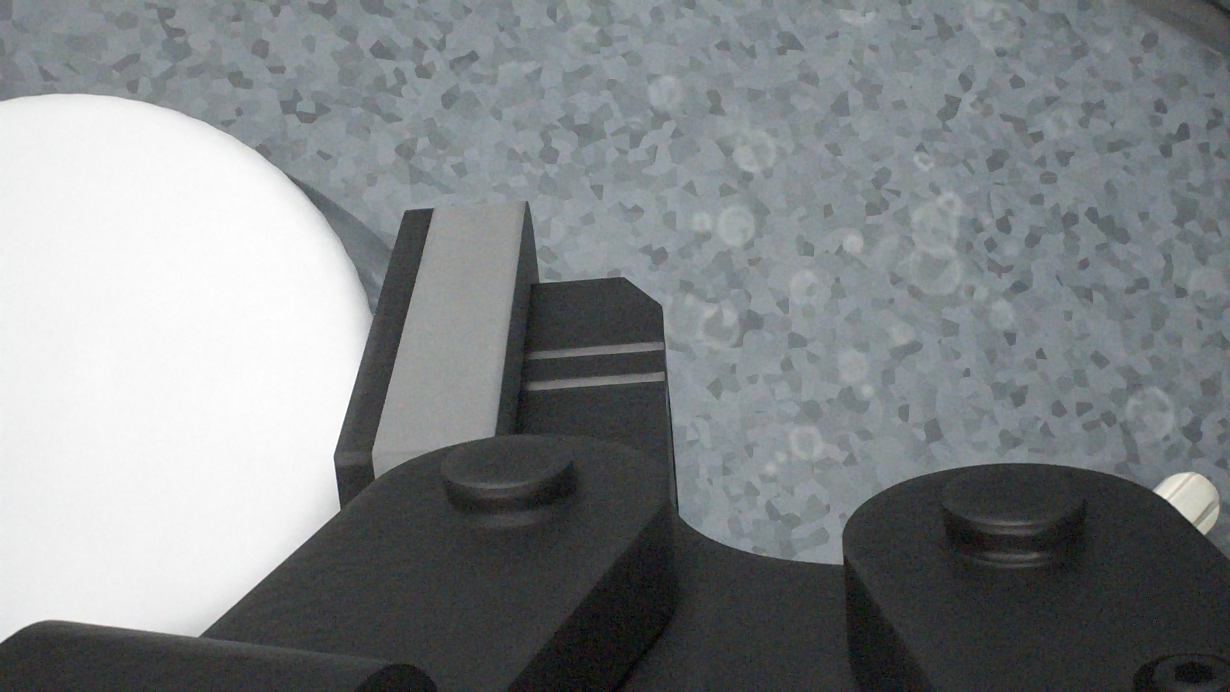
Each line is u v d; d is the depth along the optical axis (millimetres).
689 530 97
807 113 277
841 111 278
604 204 268
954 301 274
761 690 84
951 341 272
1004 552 81
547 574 83
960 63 284
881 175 277
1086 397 274
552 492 88
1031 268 277
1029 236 279
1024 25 287
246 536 110
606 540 85
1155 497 85
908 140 279
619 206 268
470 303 113
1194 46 292
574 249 265
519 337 116
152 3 263
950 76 283
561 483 88
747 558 94
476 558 85
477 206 128
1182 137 288
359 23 268
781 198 273
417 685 70
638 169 270
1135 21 291
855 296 271
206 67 262
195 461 111
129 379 111
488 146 267
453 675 77
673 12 277
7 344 111
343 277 116
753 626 89
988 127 282
